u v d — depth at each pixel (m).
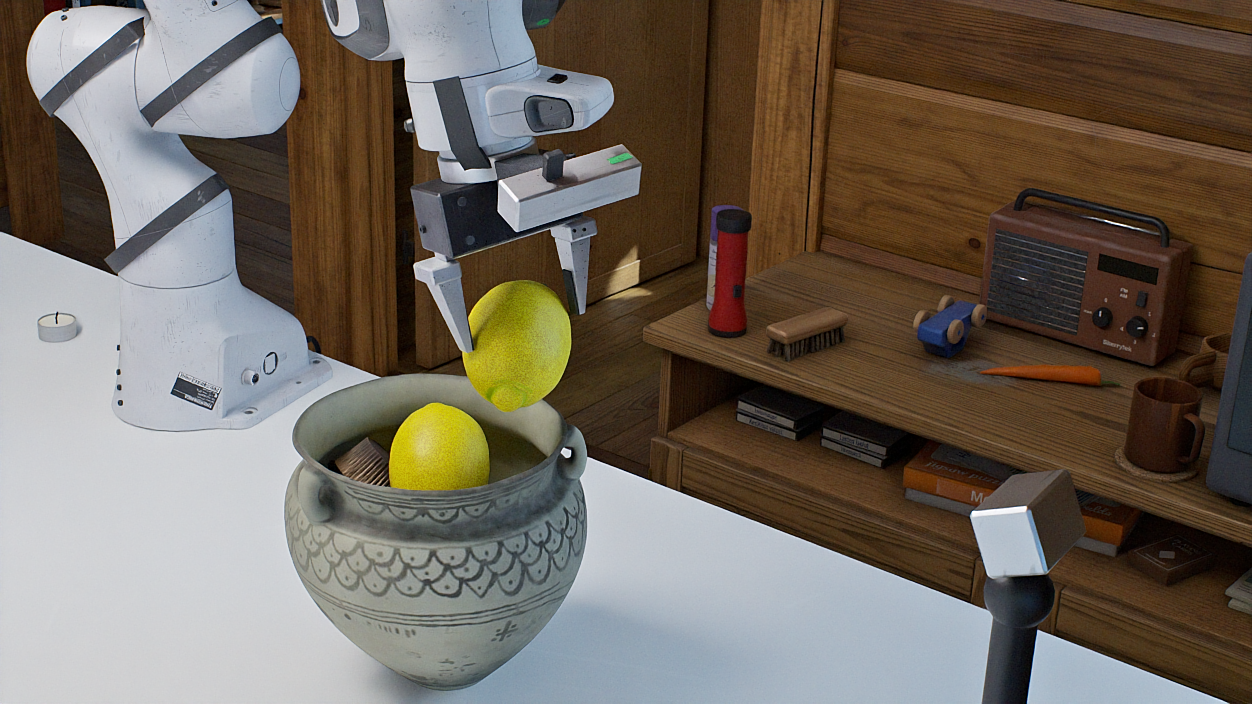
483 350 1.222
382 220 3.622
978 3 2.616
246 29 1.589
